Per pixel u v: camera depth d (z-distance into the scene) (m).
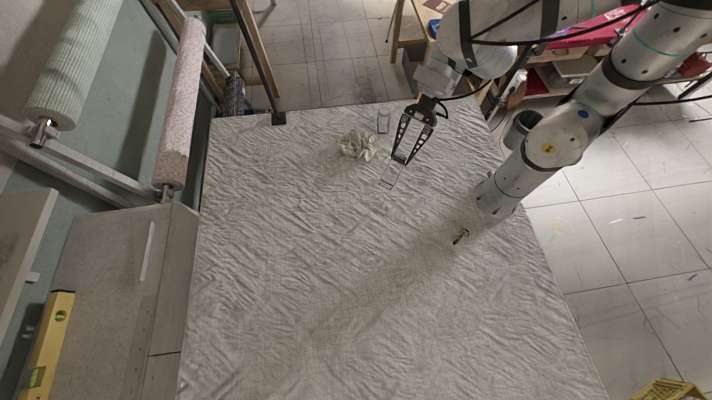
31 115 0.745
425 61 1.706
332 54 2.624
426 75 0.663
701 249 1.841
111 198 1.057
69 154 0.824
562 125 0.582
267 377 0.724
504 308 0.814
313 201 0.955
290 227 0.910
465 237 0.910
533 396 0.720
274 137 1.074
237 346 0.754
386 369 0.738
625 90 0.530
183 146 1.195
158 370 0.775
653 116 2.364
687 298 1.699
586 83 0.590
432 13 1.670
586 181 2.057
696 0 0.402
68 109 0.774
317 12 2.914
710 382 1.506
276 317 0.788
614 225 1.903
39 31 0.923
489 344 0.771
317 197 0.962
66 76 0.796
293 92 2.391
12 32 0.843
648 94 2.482
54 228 0.877
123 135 1.216
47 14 0.959
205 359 0.739
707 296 1.708
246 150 1.043
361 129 1.103
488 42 0.469
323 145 1.063
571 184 2.042
